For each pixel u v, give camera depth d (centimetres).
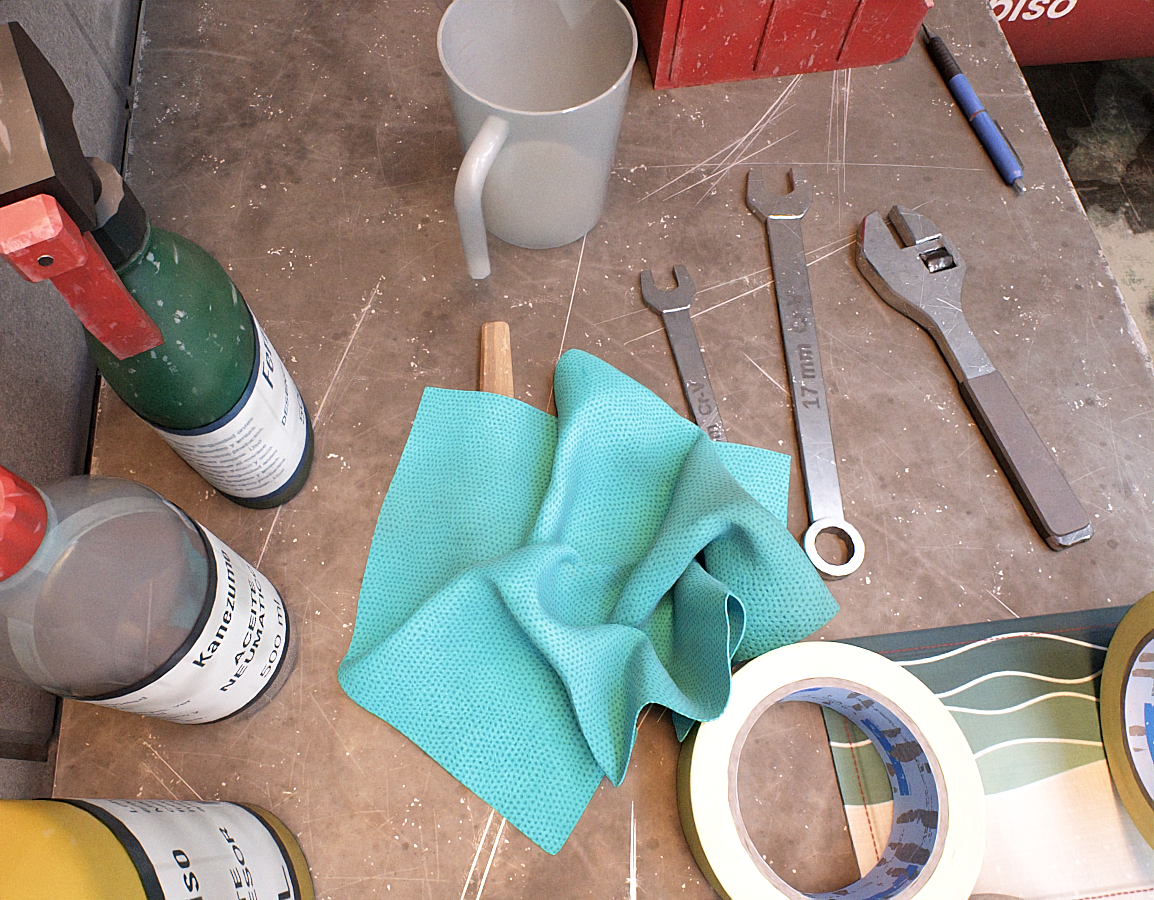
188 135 49.2
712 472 36.7
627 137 49.8
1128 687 35.0
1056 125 165.2
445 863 34.2
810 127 50.4
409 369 43.3
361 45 52.4
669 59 49.3
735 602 33.1
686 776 32.2
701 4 46.2
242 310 32.1
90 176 24.6
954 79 51.2
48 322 42.0
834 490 40.3
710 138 49.9
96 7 51.4
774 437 42.1
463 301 45.0
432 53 52.3
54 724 40.2
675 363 43.7
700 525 34.1
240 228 46.6
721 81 51.6
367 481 40.8
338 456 41.3
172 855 22.7
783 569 33.8
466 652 35.5
